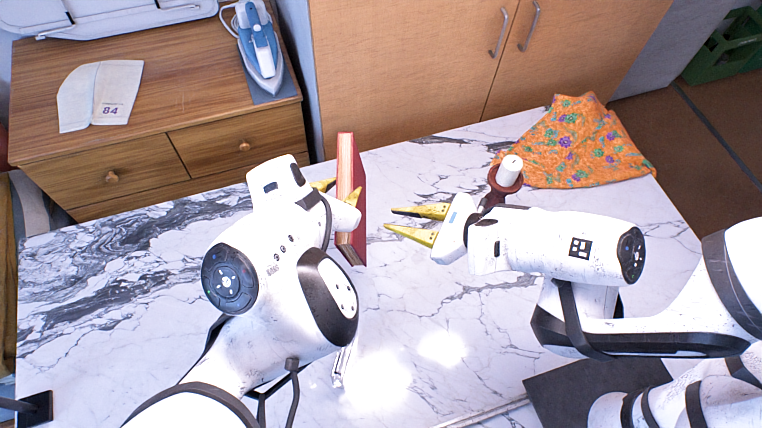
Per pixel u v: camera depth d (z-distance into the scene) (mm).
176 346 1020
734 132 2407
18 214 1464
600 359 614
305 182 596
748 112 2472
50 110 1300
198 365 494
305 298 492
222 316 562
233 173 1547
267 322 484
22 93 1327
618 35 1365
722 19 2273
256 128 1404
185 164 1439
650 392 797
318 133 1402
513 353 1027
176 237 1142
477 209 711
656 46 2193
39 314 1047
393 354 1021
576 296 628
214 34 1454
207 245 1134
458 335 1043
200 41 1439
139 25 1434
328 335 498
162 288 1081
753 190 2243
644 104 2485
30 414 940
